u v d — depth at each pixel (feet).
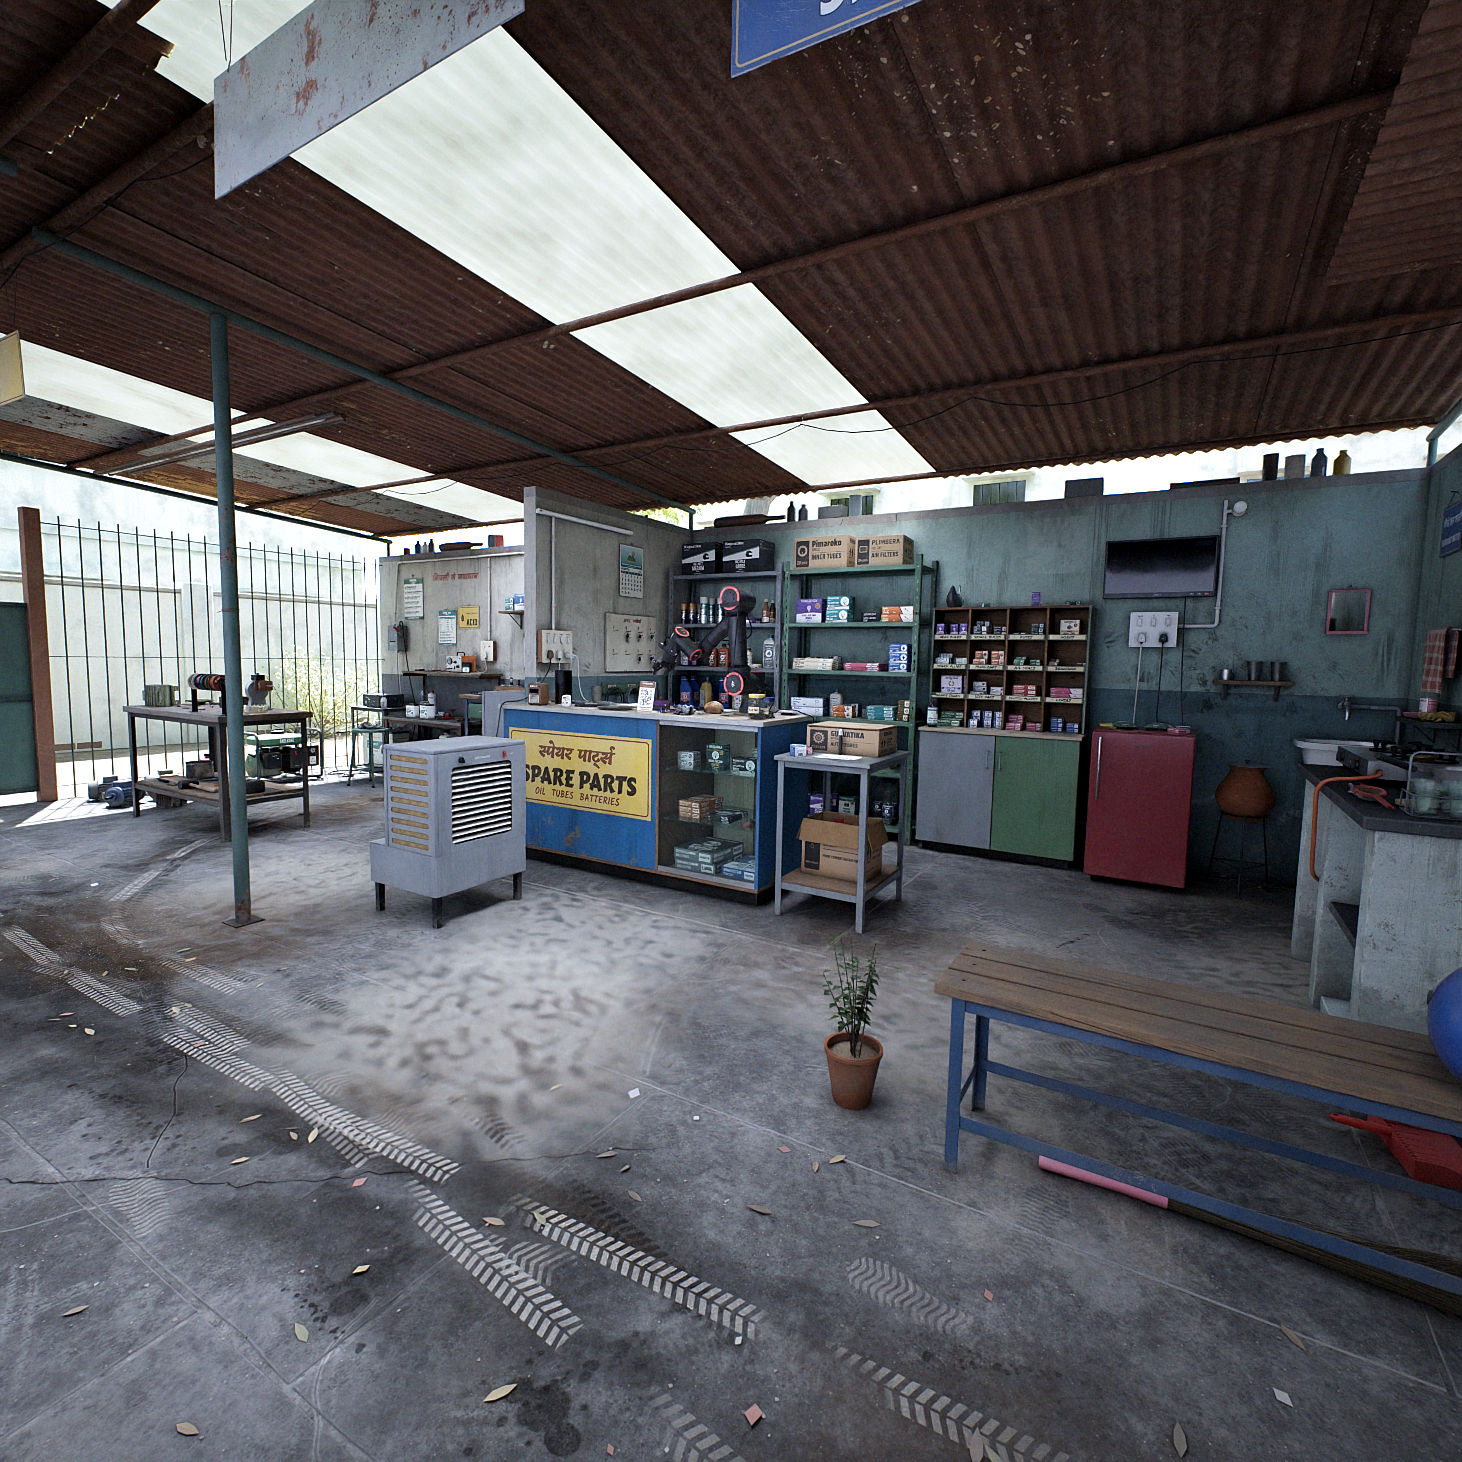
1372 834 6.650
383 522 24.203
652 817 12.537
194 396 13.851
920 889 12.846
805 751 11.124
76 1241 4.913
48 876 12.648
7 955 9.406
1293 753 13.332
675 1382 4.036
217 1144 5.900
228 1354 4.147
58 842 14.839
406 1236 5.008
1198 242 7.929
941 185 7.247
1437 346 9.848
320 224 8.404
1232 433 13.258
